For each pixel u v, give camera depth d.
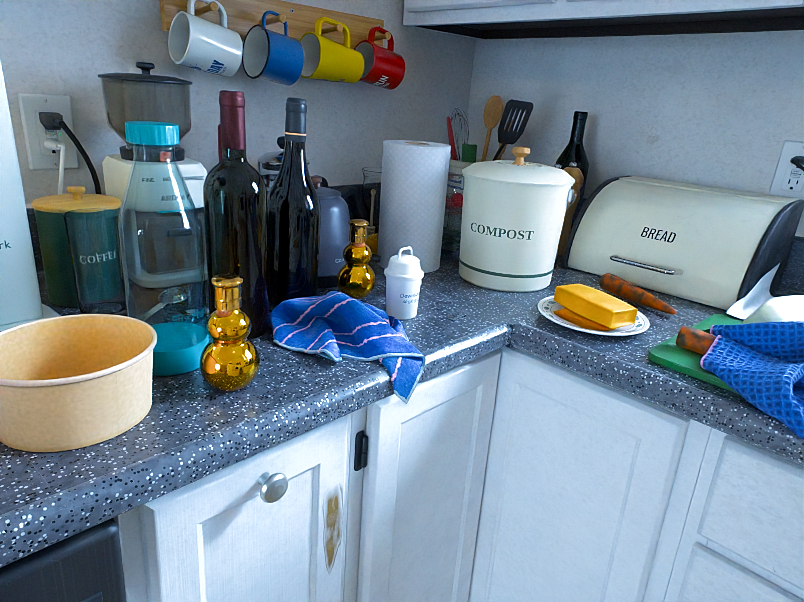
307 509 0.688
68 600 0.476
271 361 0.688
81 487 0.461
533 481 0.921
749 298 0.969
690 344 0.762
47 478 0.470
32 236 0.919
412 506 0.853
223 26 0.983
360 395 0.650
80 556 0.472
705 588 0.748
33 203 0.768
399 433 0.768
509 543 0.985
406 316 0.839
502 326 0.846
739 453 0.684
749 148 1.143
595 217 1.135
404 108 1.430
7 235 0.660
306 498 0.681
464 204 1.012
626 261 1.039
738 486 0.693
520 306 0.930
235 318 0.589
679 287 1.016
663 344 0.790
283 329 0.749
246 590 0.654
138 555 0.556
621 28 1.252
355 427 0.730
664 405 0.712
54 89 0.902
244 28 1.067
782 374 0.643
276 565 0.677
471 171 0.976
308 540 0.706
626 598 0.835
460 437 0.896
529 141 1.484
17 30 0.851
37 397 0.476
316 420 0.611
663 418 0.743
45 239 0.774
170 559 0.559
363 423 0.740
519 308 0.921
